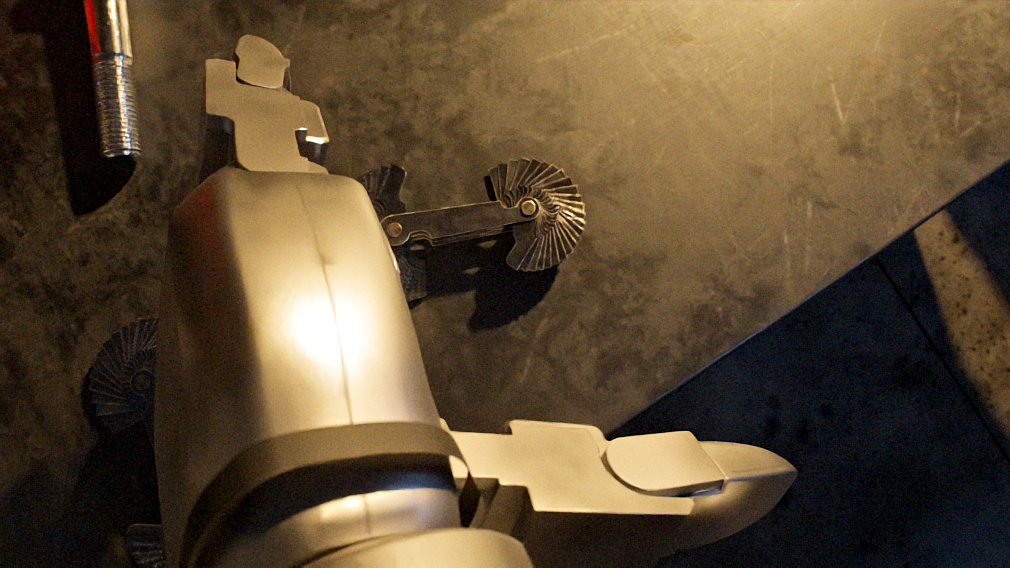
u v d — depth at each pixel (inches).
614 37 12.60
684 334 12.00
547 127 12.26
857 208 12.61
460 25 12.35
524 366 11.67
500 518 5.30
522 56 12.38
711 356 12.00
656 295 12.05
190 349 4.38
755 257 12.31
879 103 12.93
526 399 11.60
